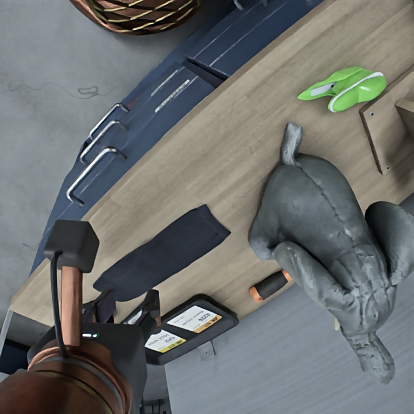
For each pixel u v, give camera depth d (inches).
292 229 12.42
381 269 10.05
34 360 5.40
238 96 11.81
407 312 15.62
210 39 22.25
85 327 6.94
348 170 15.95
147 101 23.34
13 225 51.26
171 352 23.97
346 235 10.91
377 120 13.60
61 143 44.31
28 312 17.22
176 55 37.63
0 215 49.14
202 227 15.81
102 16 26.04
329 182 11.75
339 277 10.57
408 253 9.40
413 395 12.69
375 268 10.00
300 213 11.97
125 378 5.62
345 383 15.79
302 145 14.13
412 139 14.94
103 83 40.29
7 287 60.93
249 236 16.11
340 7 10.03
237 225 16.54
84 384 4.66
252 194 15.37
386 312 9.92
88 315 8.83
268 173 14.74
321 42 10.92
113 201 13.61
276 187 13.01
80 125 43.37
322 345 18.37
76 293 5.61
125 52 38.27
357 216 11.20
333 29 10.62
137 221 14.69
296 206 12.08
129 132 20.72
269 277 20.21
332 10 10.07
